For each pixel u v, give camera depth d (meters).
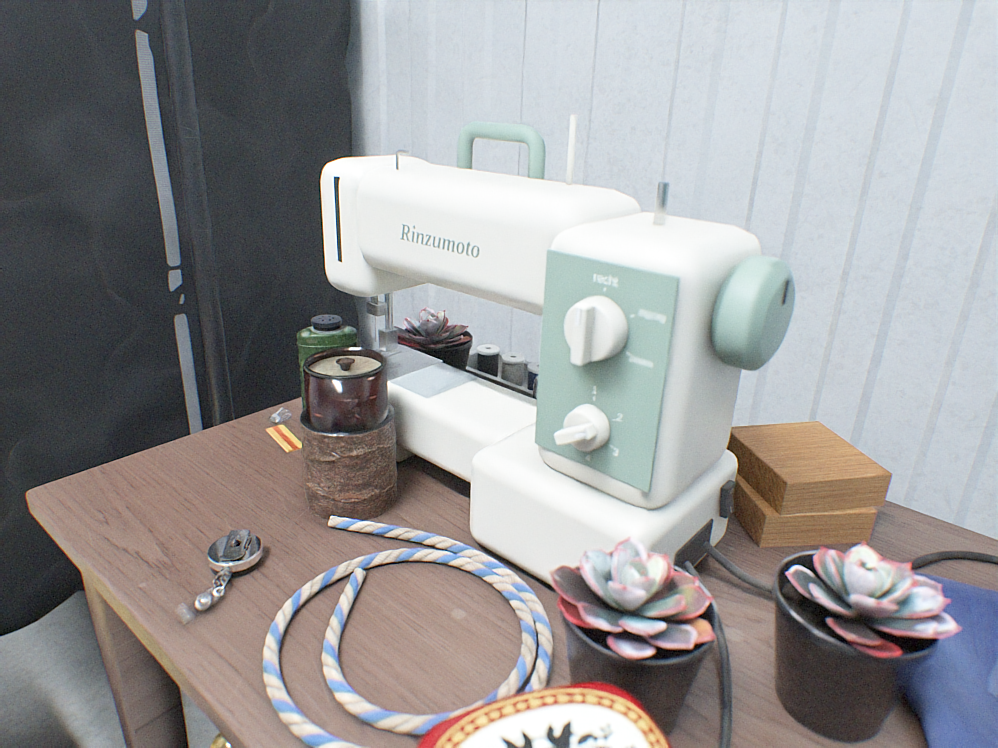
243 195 0.901
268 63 0.868
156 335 0.859
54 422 0.797
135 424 0.867
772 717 0.420
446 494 0.635
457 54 0.879
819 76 0.612
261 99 0.876
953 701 0.406
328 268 0.637
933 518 0.629
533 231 0.469
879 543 0.590
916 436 0.639
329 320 0.717
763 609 0.508
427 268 0.551
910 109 0.572
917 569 0.559
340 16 0.924
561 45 0.777
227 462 0.673
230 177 0.880
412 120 0.954
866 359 0.645
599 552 0.412
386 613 0.489
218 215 0.880
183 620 0.476
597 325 0.418
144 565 0.527
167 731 0.716
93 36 0.718
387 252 0.577
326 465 0.568
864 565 0.397
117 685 0.680
